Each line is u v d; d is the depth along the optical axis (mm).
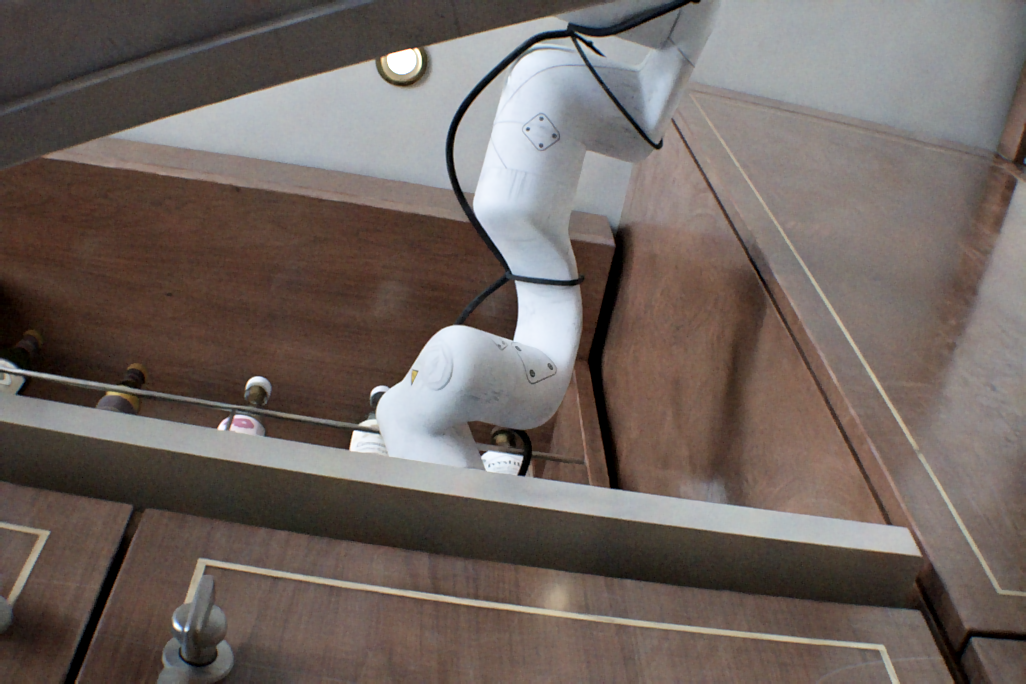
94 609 484
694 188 1358
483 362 938
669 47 929
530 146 955
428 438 972
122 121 505
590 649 524
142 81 497
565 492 602
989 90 1755
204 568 522
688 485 1188
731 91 1705
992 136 1792
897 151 1587
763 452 972
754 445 998
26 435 561
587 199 1836
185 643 440
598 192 1831
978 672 565
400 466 595
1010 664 563
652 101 964
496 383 950
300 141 1781
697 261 1294
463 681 489
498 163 965
